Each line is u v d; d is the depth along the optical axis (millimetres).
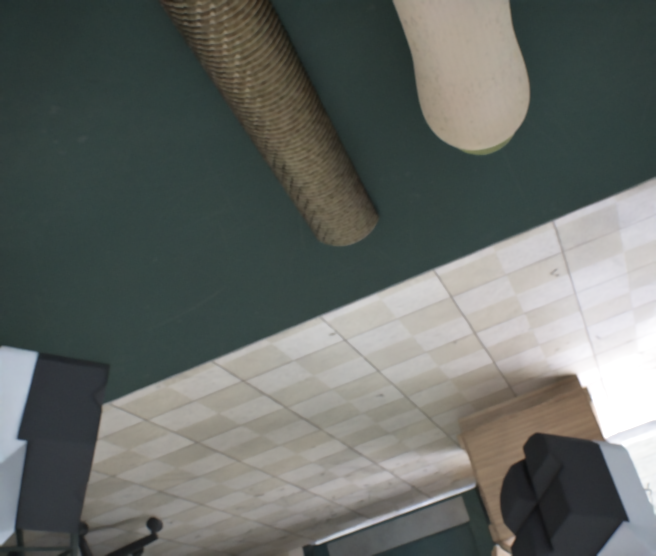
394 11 234
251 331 374
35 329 325
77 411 116
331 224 304
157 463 2884
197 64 232
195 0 204
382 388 2845
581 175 335
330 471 3484
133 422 2541
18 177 251
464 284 2341
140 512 3283
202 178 274
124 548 3343
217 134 258
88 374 121
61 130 239
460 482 4214
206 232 300
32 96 226
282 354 2413
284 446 3077
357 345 2497
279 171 274
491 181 322
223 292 339
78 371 121
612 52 275
